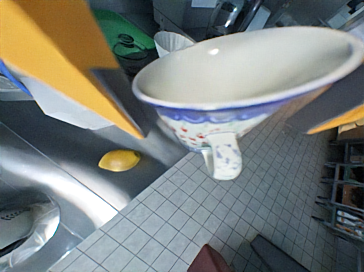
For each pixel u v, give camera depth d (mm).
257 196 1269
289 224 1267
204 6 331
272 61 51
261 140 1626
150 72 58
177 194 1019
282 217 1271
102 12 310
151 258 812
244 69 65
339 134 2138
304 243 1239
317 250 1257
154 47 319
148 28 371
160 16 356
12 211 147
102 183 187
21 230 140
